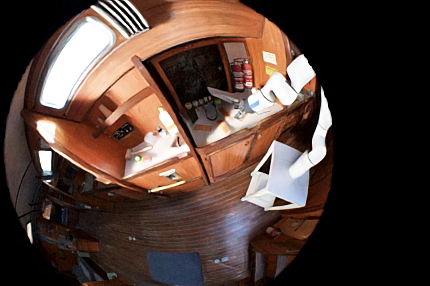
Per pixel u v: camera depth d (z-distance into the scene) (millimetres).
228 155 608
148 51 278
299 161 160
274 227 343
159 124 745
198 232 901
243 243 527
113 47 186
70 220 1816
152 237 1083
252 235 527
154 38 212
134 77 436
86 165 462
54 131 278
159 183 839
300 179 161
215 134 534
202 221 969
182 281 425
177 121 355
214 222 891
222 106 623
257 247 292
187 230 976
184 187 1010
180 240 921
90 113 534
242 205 830
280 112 306
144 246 1017
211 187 1166
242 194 902
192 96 767
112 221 1549
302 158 135
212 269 455
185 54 620
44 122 199
